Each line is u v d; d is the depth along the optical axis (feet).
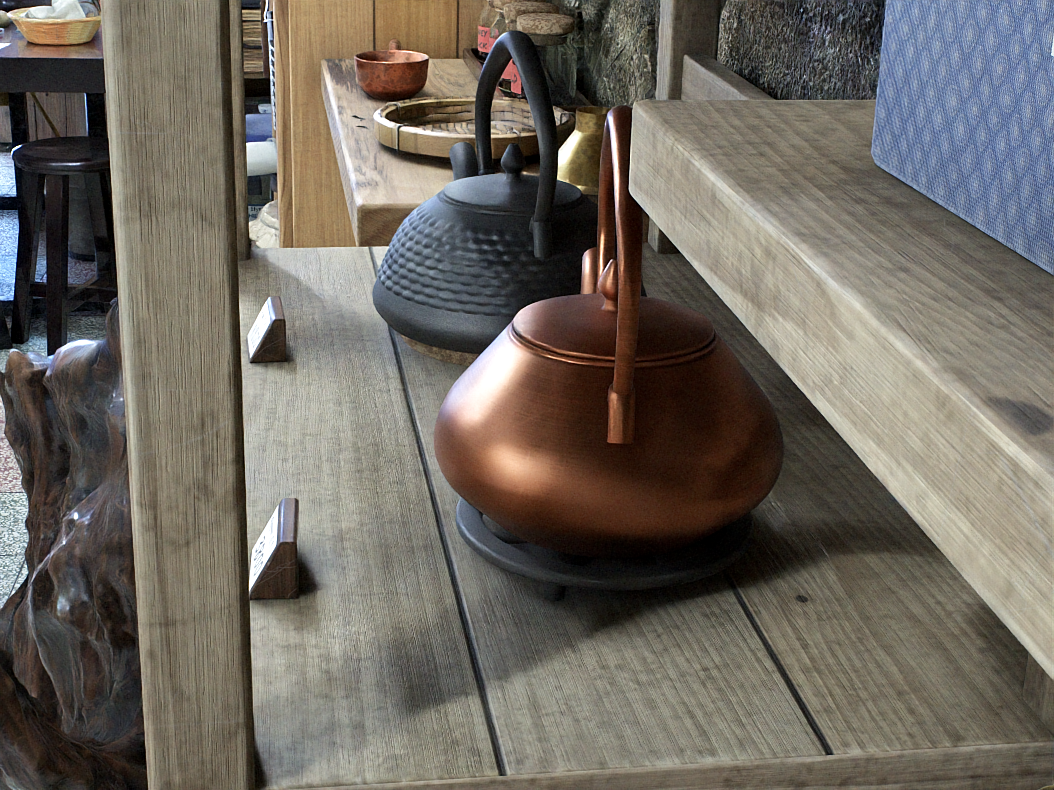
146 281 1.678
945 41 1.255
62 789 5.475
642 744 2.024
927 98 1.291
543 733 2.041
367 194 4.318
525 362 2.338
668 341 2.334
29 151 13.677
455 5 6.253
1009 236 1.163
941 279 1.106
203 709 1.857
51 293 13.702
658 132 1.565
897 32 1.343
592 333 2.337
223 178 1.655
